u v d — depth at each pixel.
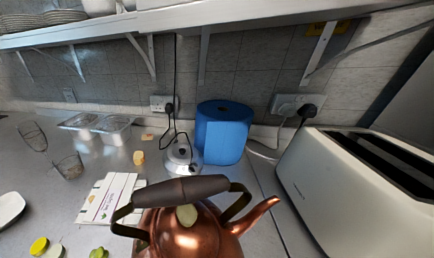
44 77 0.834
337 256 0.233
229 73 0.523
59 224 0.339
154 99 0.648
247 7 0.128
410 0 0.208
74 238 0.311
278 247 0.272
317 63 0.432
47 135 0.743
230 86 0.544
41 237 0.303
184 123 0.678
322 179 0.263
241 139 0.417
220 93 0.569
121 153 0.564
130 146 0.602
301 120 0.494
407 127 0.355
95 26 0.296
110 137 0.567
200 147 0.492
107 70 0.677
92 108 0.842
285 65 0.461
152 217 0.235
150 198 0.146
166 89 0.633
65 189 0.428
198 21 0.144
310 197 0.285
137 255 0.207
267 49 0.454
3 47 0.409
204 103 0.519
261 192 0.375
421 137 0.332
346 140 0.288
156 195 0.146
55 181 0.459
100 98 0.782
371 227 0.192
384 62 0.391
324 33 0.396
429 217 0.156
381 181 0.196
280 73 0.476
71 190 0.424
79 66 0.712
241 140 0.420
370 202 0.193
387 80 0.407
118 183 0.419
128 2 0.285
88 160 0.540
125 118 0.665
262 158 0.485
